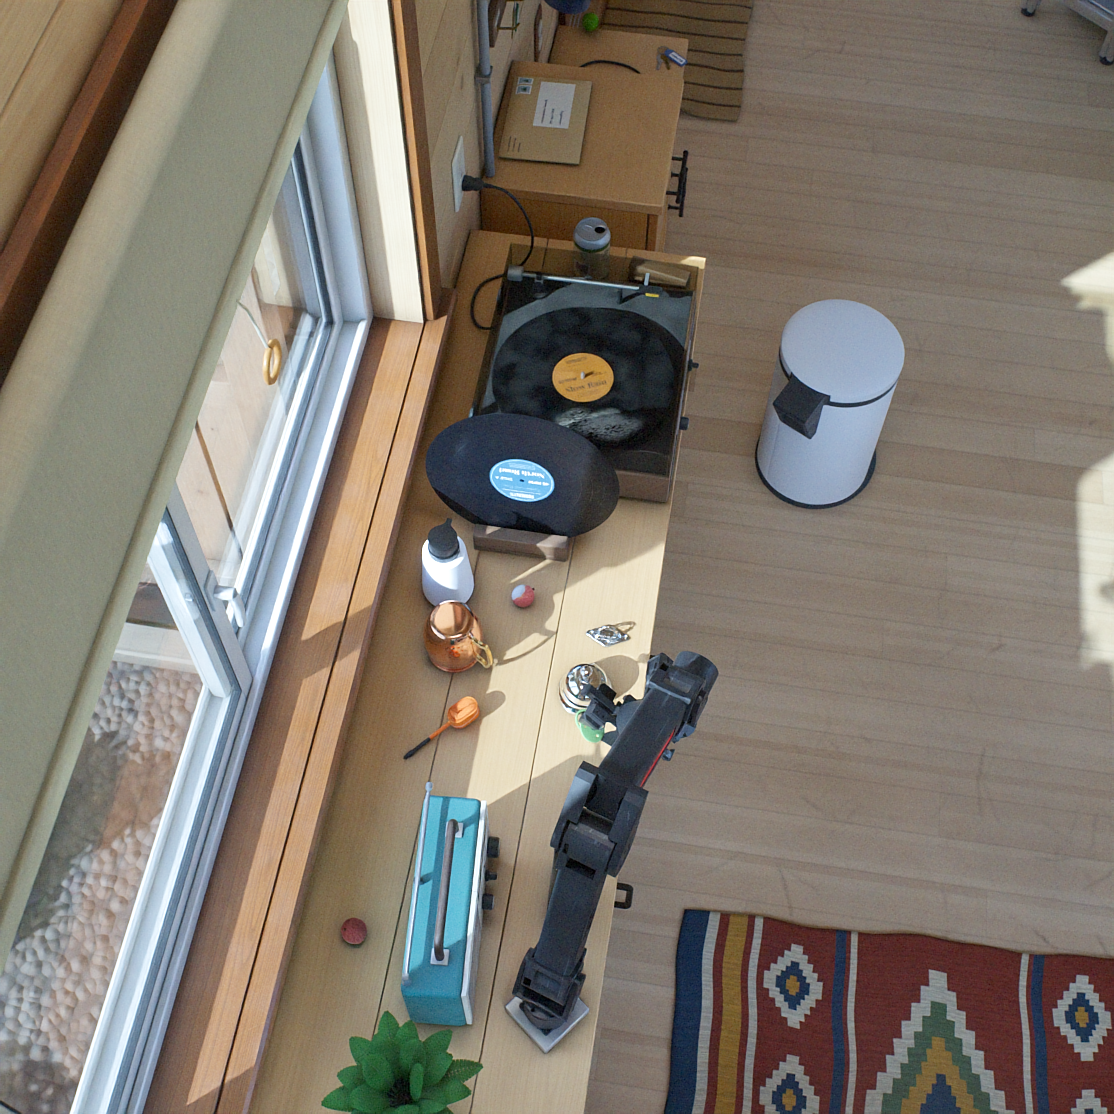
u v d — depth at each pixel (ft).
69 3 3.272
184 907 6.158
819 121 13.216
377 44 6.369
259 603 6.972
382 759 7.144
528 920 6.727
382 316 7.955
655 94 9.511
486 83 8.441
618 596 7.623
